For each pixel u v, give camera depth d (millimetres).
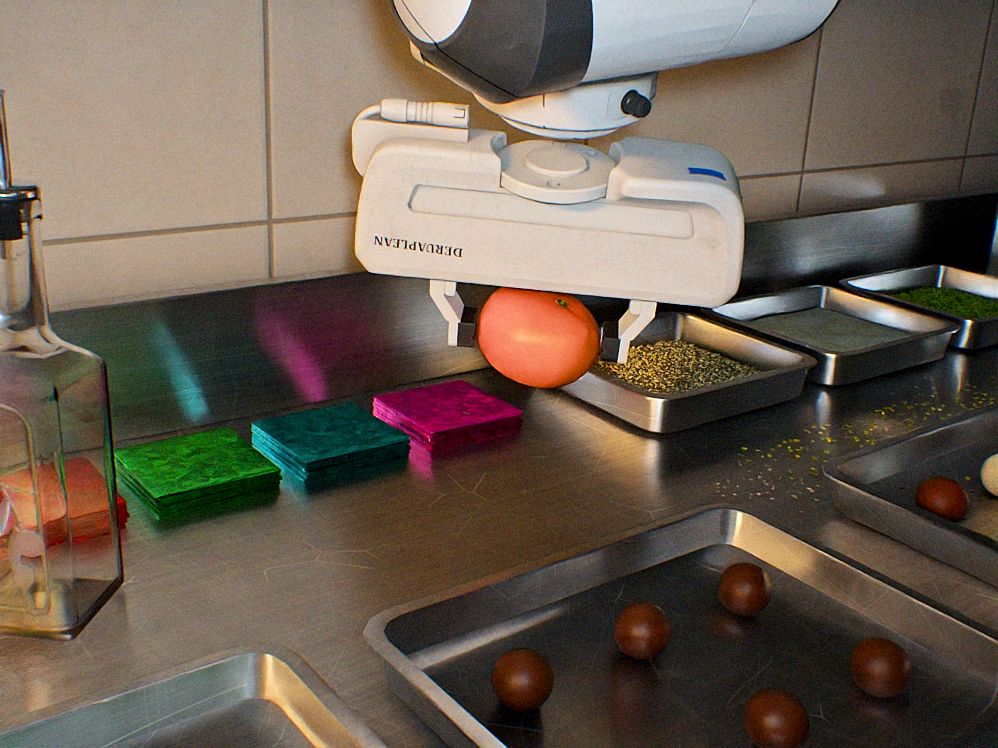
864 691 536
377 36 827
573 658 550
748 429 858
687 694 527
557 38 363
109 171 739
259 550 645
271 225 821
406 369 906
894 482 764
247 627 569
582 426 847
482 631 562
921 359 1013
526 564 583
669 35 392
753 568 593
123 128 736
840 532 701
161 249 776
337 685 527
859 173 1225
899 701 530
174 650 547
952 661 554
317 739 469
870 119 1208
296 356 841
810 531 701
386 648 505
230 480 695
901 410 913
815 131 1159
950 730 511
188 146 766
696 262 571
